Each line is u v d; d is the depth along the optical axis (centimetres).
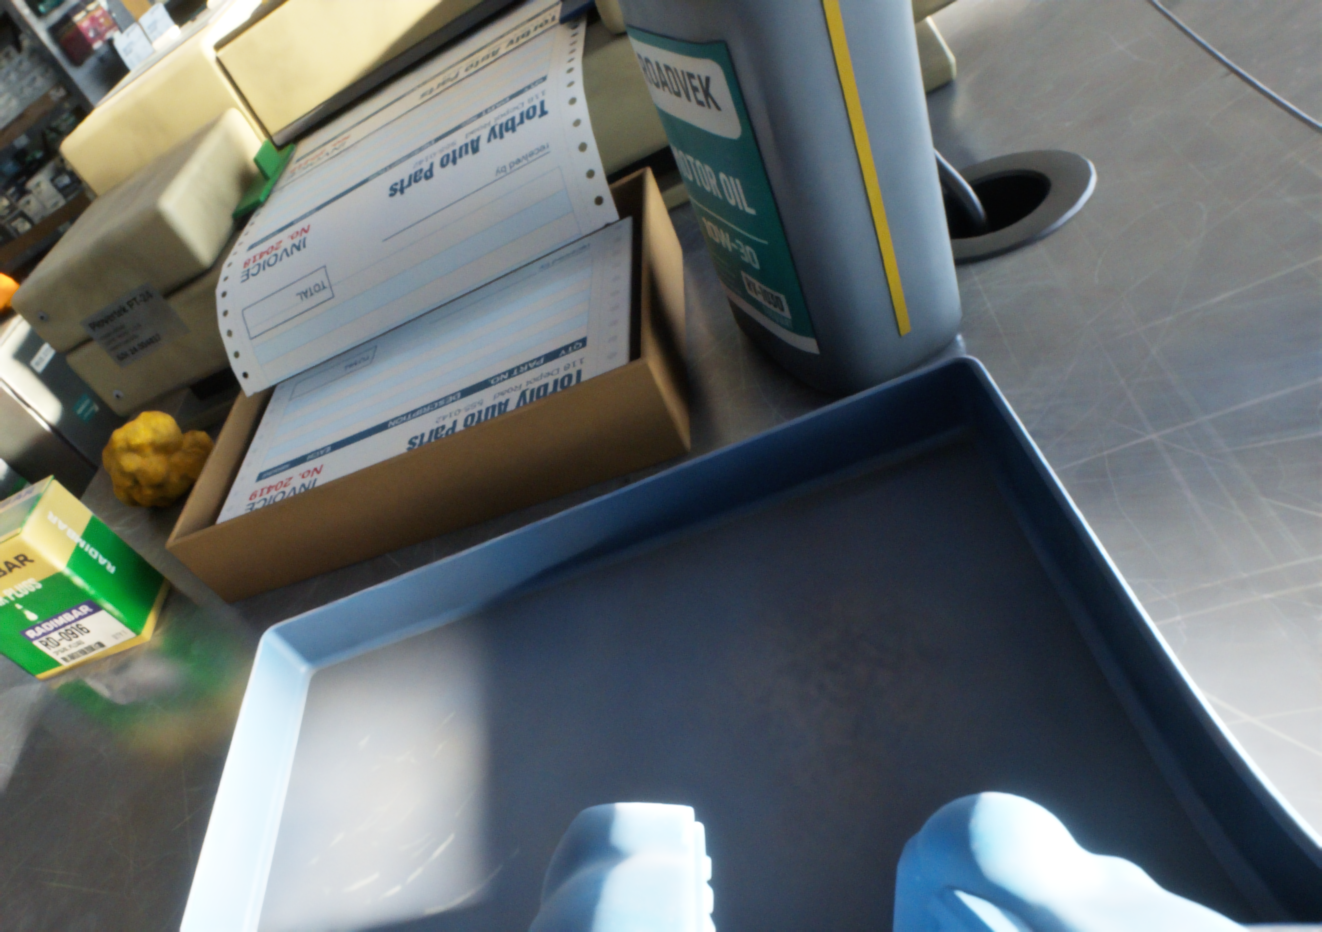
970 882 10.3
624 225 44.5
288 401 53.3
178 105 63.1
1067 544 23.3
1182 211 31.2
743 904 23.6
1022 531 26.2
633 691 29.9
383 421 45.1
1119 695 21.9
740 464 31.1
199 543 45.6
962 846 10.5
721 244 34.7
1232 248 29.2
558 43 46.7
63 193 343.2
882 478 30.2
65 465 270.3
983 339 32.2
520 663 33.6
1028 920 9.6
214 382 67.3
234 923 31.8
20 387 252.3
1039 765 21.9
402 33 57.6
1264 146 31.3
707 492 32.0
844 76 25.7
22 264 403.1
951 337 32.4
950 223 39.0
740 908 23.6
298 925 31.2
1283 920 17.9
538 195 42.8
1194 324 28.0
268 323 50.8
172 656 48.8
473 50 54.8
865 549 28.7
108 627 50.5
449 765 32.2
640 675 30.2
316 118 62.5
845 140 26.9
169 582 54.2
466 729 32.9
